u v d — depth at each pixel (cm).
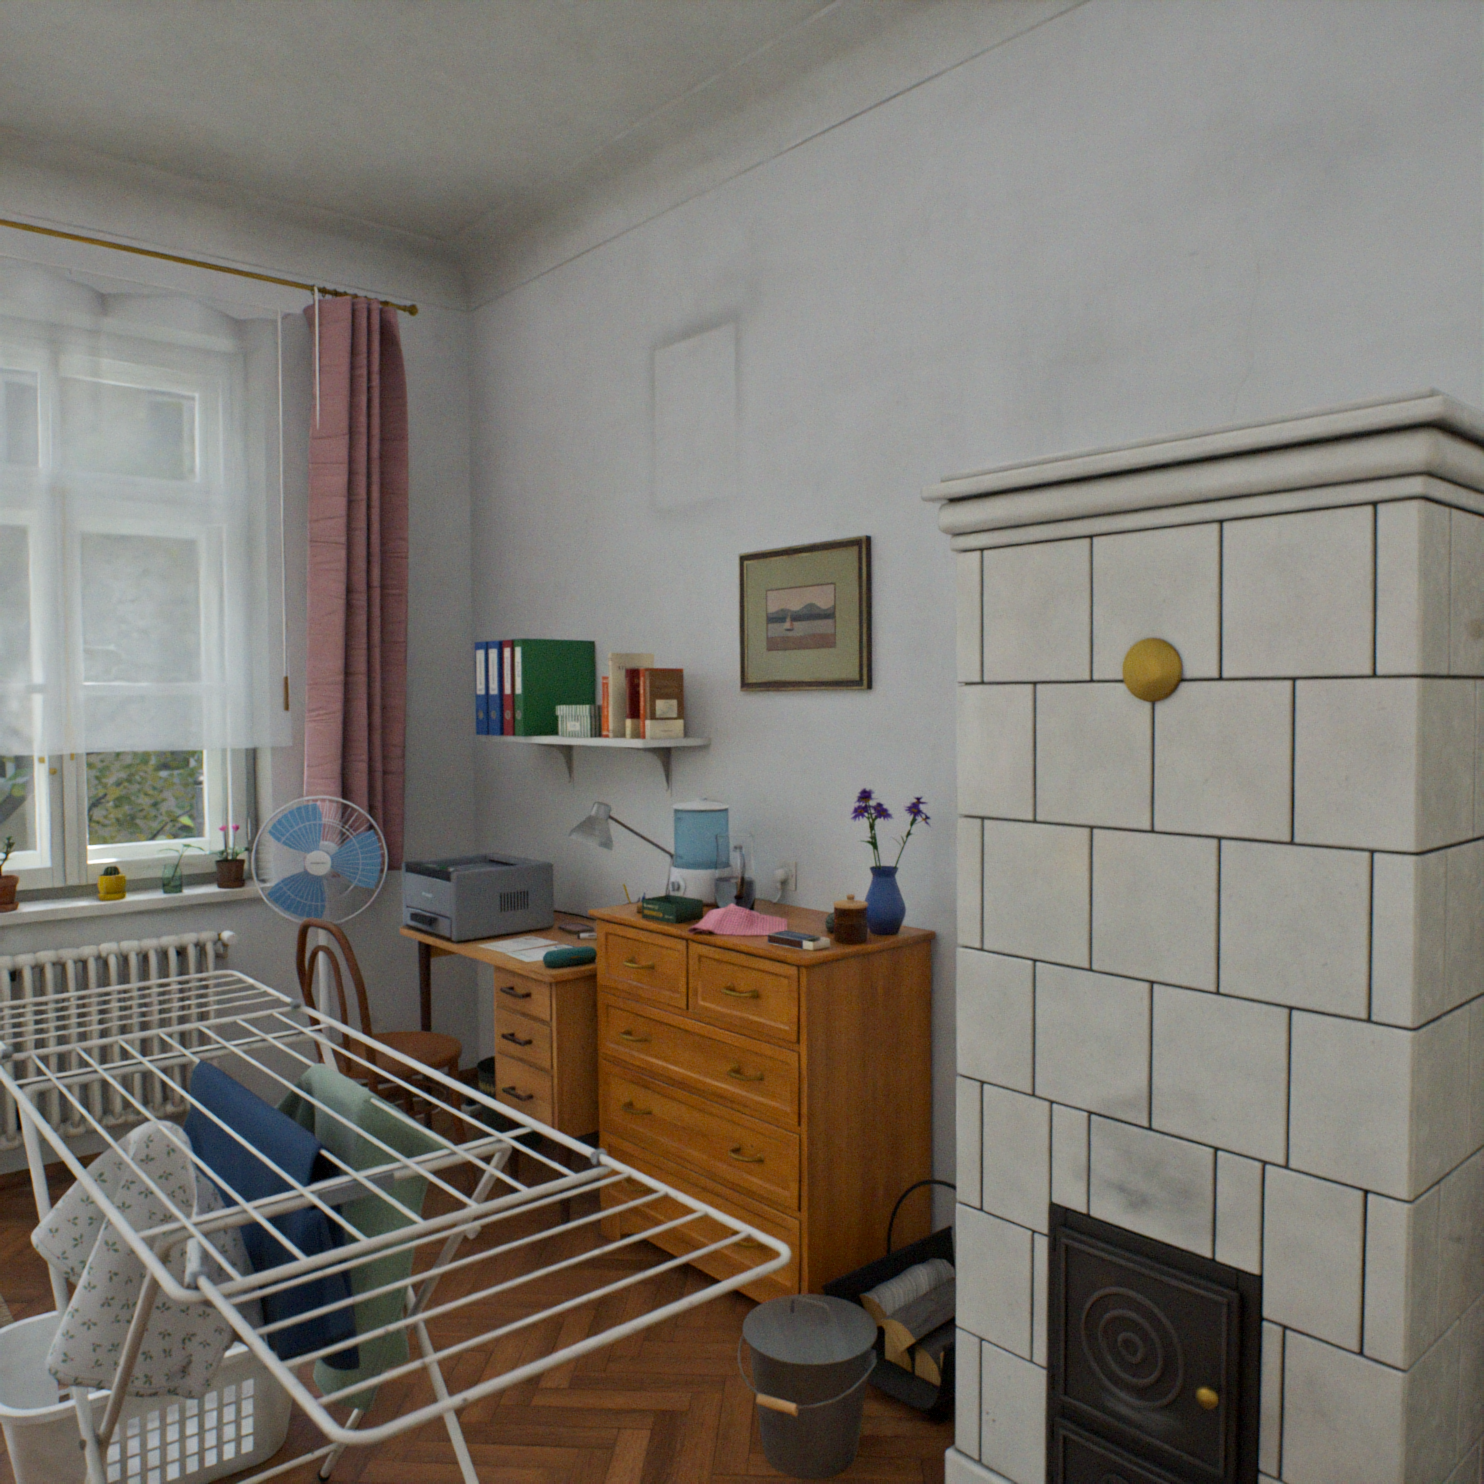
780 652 335.3
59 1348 162.4
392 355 419.4
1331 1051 166.4
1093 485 189.5
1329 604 165.0
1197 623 179.7
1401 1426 160.4
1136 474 184.2
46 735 384.1
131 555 385.2
